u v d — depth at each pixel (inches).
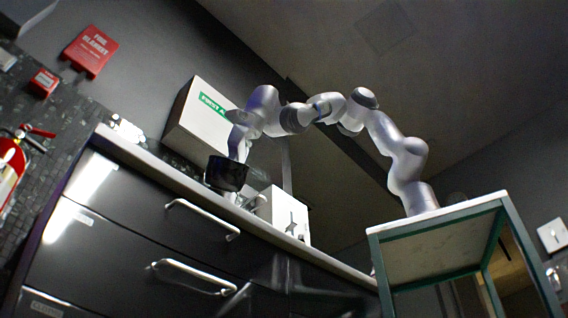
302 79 122.24
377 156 153.87
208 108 60.60
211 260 25.15
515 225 25.32
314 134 119.83
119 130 48.19
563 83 123.15
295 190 142.74
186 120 53.78
